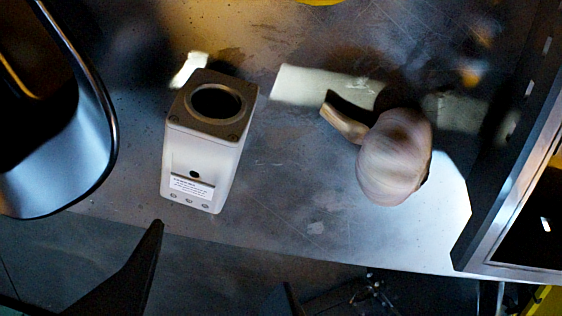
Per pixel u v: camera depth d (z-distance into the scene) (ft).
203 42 0.756
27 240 5.601
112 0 0.730
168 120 0.623
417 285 3.271
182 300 5.730
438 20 0.674
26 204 0.729
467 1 0.647
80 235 5.314
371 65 0.736
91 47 0.677
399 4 0.671
